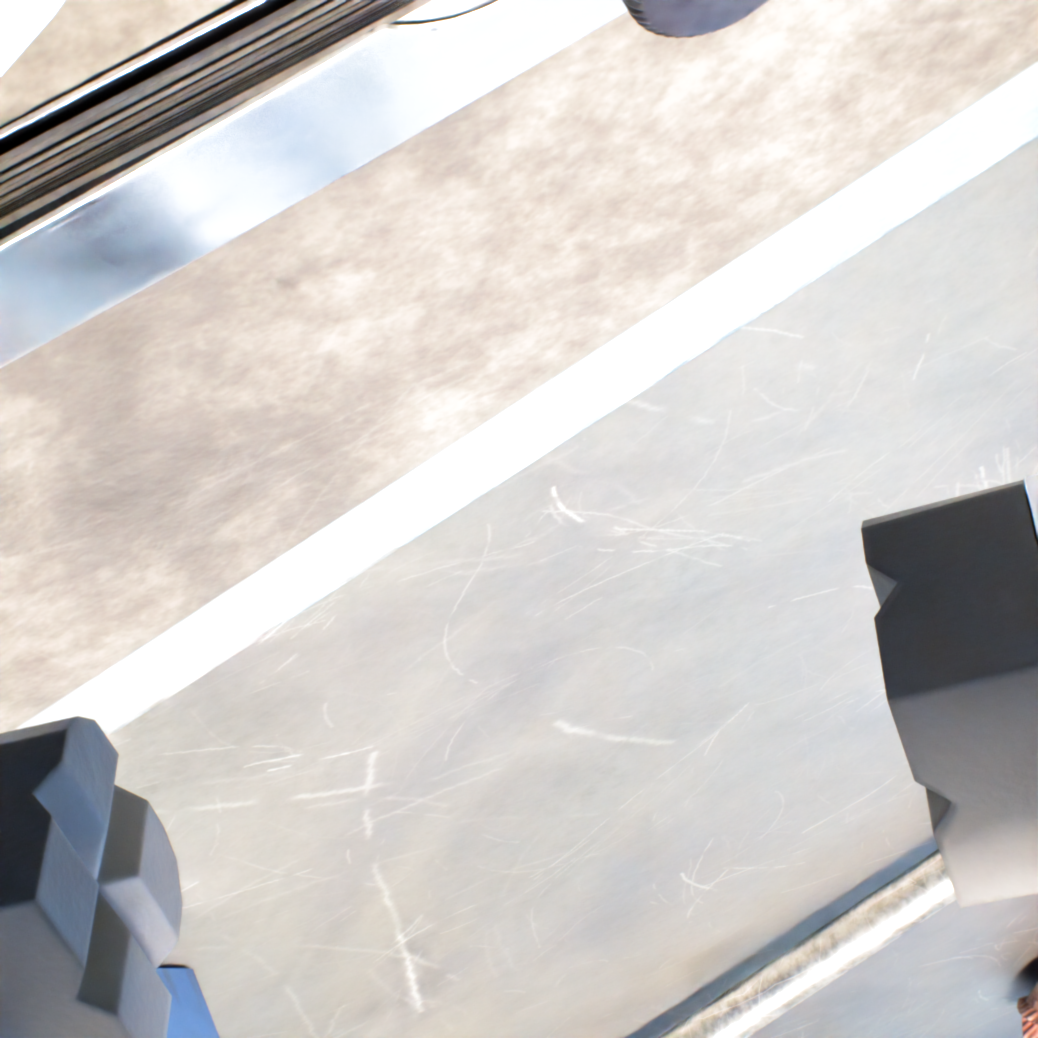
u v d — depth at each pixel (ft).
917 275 1.718
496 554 1.800
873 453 1.908
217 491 0.949
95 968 0.520
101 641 1.003
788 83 0.883
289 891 2.135
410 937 2.330
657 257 0.939
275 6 0.740
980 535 0.482
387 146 0.763
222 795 1.938
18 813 0.512
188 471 0.930
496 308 0.924
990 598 0.469
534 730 2.069
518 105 0.832
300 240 0.844
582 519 1.809
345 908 2.213
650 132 0.874
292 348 0.893
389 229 0.859
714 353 1.694
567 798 2.212
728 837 2.449
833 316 1.718
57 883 0.504
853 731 2.354
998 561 0.475
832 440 1.864
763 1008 2.745
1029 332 1.850
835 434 1.858
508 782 2.133
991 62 0.922
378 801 2.060
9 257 0.731
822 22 0.862
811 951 2.722
